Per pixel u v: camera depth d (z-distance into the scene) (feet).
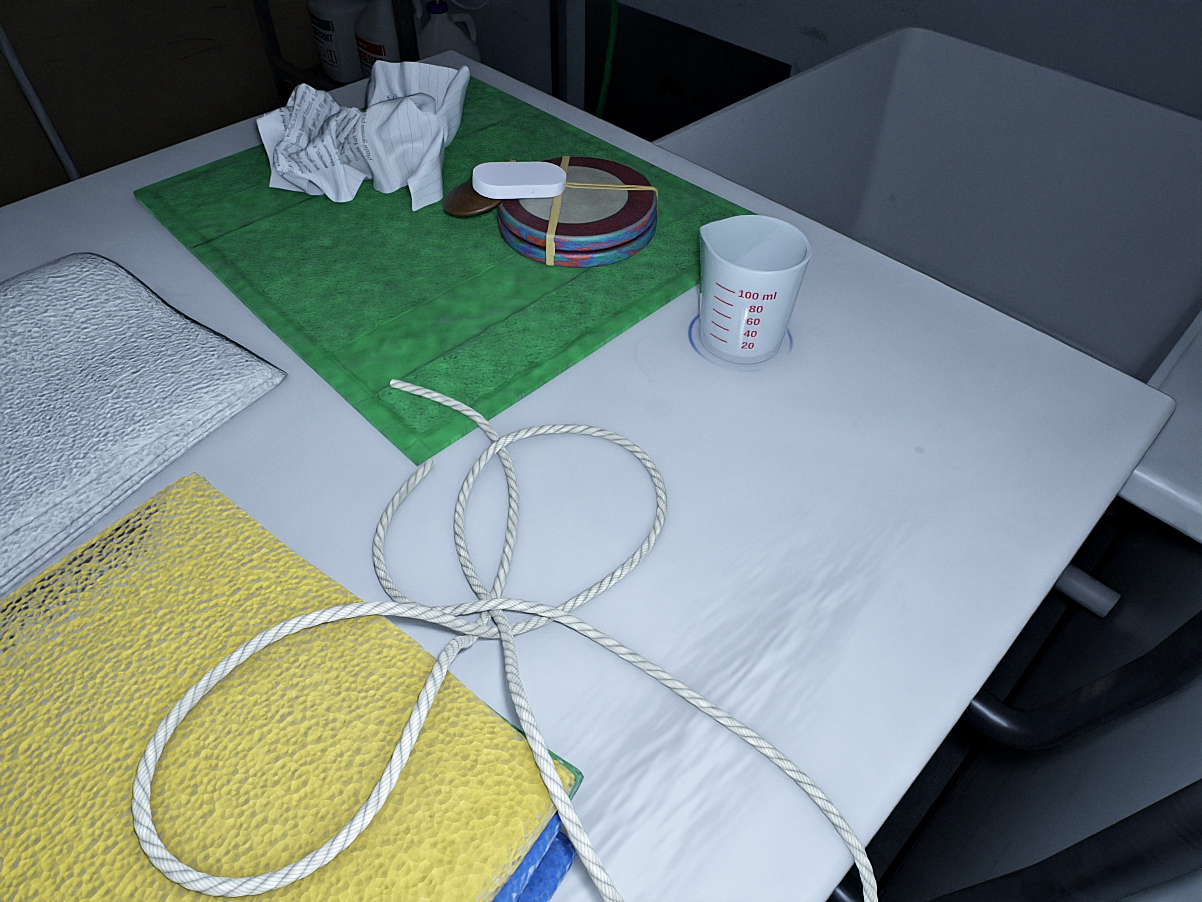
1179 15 3.461
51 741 0.753
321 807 0.715
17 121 6.055
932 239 3.664
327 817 0.709
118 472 1.152
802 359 1.398
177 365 1.299
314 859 0.669
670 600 1.062
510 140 1.912
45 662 0.815
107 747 0.749
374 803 0.695
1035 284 3.416
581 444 1.253
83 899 0.656
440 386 1.321
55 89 6.121
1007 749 3.026
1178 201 2.872
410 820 0.709
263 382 1.304
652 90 5.989
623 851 0.849
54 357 1.309
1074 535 1.144
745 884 0.828
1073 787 1.763
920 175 3.554
